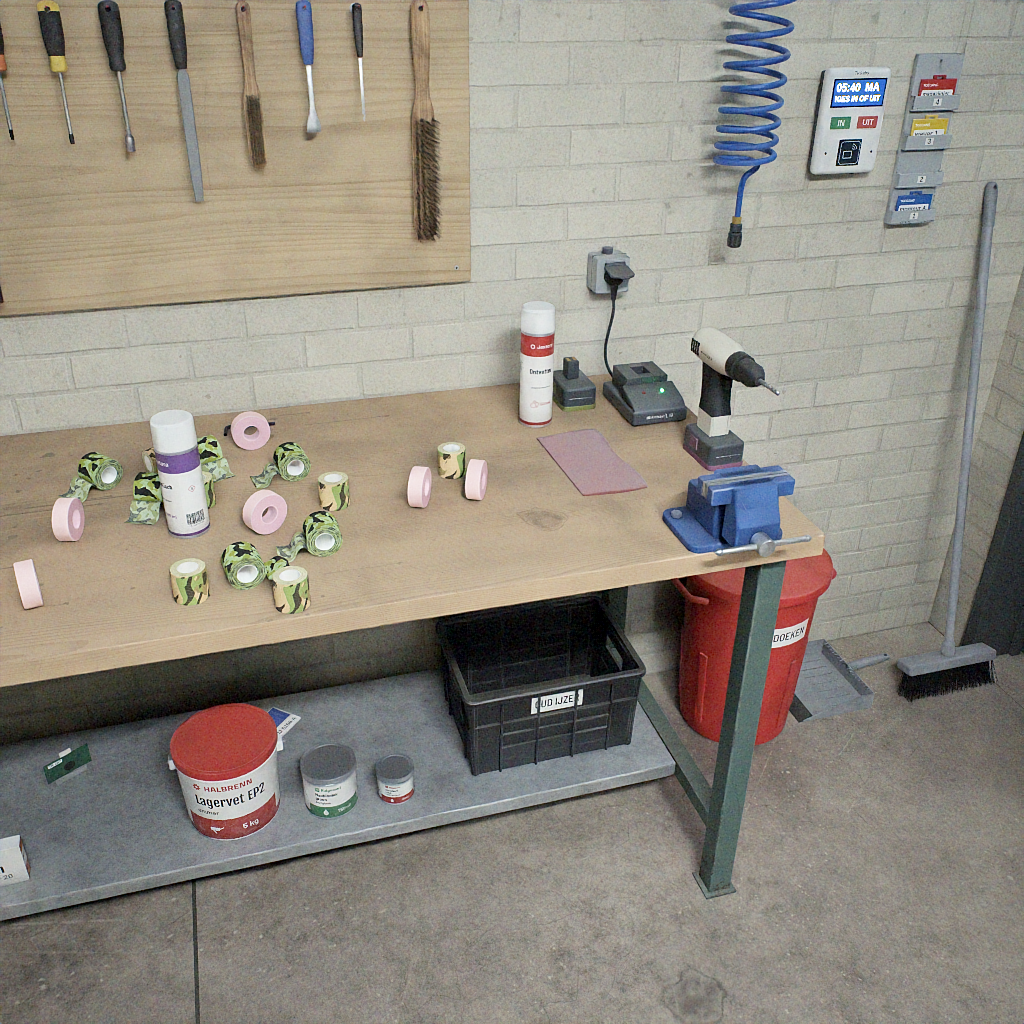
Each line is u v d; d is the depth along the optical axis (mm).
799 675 2762
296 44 1754
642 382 2060
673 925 2064
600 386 2202
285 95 1788
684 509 1708
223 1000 1904
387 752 2224
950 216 2336
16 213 1753
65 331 1890
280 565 1536
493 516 1706
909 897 2133
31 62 1654
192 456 1572
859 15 2043
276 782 2033
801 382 2439
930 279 2404
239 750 1956
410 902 2102
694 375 2341
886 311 2412
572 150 2005
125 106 1687
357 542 1626
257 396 2059
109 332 1914
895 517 2747
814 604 2350
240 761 1930
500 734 2114
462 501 1749
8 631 1407
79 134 1723
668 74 1988
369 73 1810
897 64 2118
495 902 2106
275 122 1804
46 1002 1894
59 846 1983
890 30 2078
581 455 1905
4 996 1904
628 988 1939
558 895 2123
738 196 2030
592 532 1665
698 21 1955
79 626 1420
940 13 2092
